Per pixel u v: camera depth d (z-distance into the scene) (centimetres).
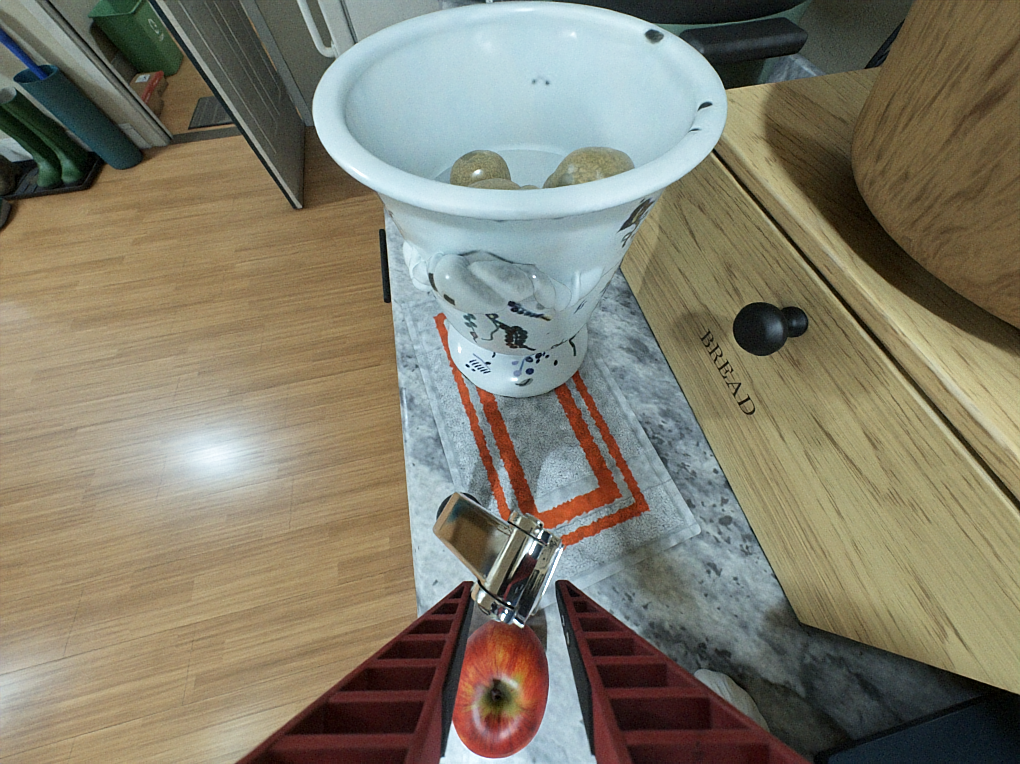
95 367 141.1
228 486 118.4
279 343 145.3
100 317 153.0
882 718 23.4
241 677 94.7
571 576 27.1
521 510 29.4
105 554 109.3
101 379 138.5
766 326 19.4
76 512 115.2
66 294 159.4
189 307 154.9
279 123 182.1
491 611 10.3
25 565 108.2
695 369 31.4
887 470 17.5
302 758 6.0
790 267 20.3
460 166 23.8
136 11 231.3
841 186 20.4
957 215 13.1
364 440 125.2
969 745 19.2
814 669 24.6
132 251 171.8
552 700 24.0
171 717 91.2
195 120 226.0
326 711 7.1
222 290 159.3
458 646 9.1
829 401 19.7
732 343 26.2
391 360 140.7
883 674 24.4
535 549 11.3
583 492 30.0
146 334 148.4
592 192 12.0
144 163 206.0
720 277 26.0
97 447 125.5
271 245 172.5
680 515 29.0
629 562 27.5
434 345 37.2
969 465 14.4
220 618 101.0
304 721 6.7
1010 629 14.3
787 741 22.9
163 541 110.7
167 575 106.3
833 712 23.5
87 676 95.4
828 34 43.6
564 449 31.8
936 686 24.1
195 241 174.5
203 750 88.2
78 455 124.2
